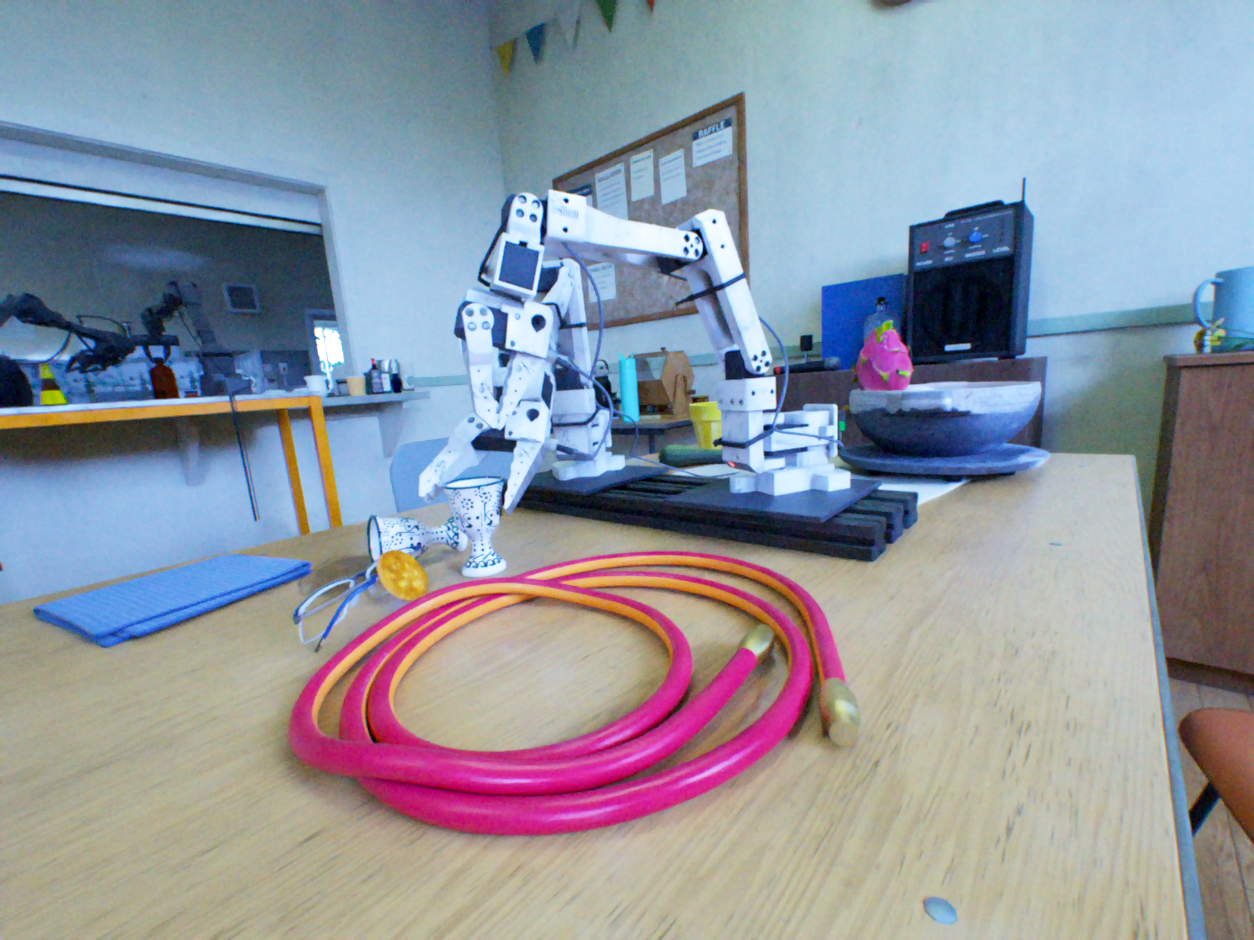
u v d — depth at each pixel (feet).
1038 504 1.820
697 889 0.541
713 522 1.712
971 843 0.570
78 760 0.818
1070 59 5.476
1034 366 5.100
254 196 8.523
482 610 1.218
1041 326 5.967
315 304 20.909
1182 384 4.265
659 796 0.625
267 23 8.162
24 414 5.006
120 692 1.012
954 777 0.662
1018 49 5.720
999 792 0.634
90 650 1.206
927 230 5.560
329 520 6.591
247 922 0.541
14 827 0.691
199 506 7.960
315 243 20.761
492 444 1.572
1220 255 5.057
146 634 1.272
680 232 1.431
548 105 10.200
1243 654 4.316
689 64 8.187
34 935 0.543
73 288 16.062
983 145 6.058
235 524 8.307
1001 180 6.010
